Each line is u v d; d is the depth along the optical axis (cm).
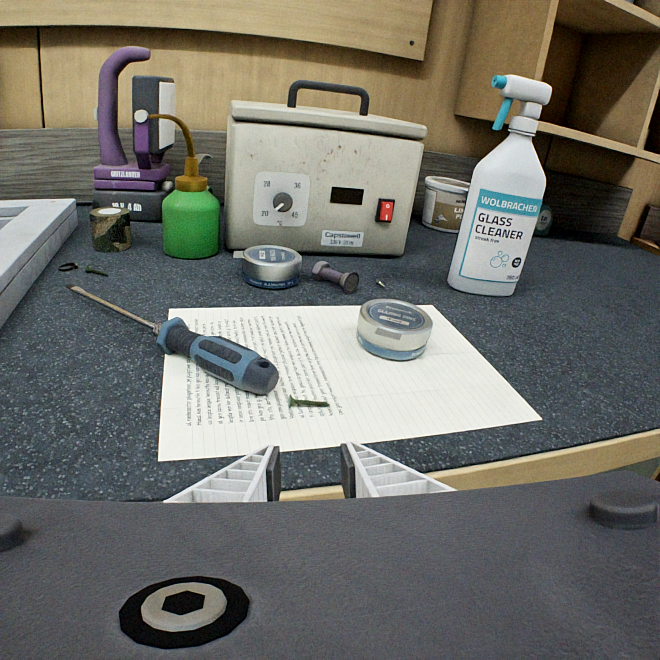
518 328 49.4
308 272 56.3
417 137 56.0
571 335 49.7
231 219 56.5
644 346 49.9
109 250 55.0
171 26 64.5
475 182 51.0
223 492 9.5
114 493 23.7
